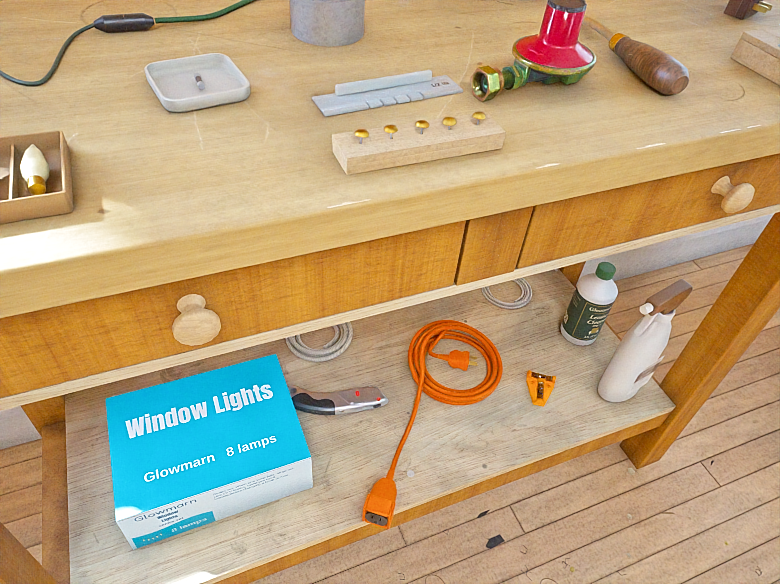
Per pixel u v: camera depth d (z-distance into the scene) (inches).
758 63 23.17
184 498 31.21
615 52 23.10
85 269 13.73
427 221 17.03
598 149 18.43
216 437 33.81
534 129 19.02
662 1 28.40
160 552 32.74
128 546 32.84
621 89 21.49
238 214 14.92
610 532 44.35
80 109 17.83
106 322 16.75
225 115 18.23
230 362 42.07
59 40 20.88
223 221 14.69
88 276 13.89
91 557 32.32
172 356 18.82
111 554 32.49
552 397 41.99
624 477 47.61
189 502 31.64
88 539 32.96
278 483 34.00
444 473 37.26
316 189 15.91
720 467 48.93
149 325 17.44
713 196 24.56
